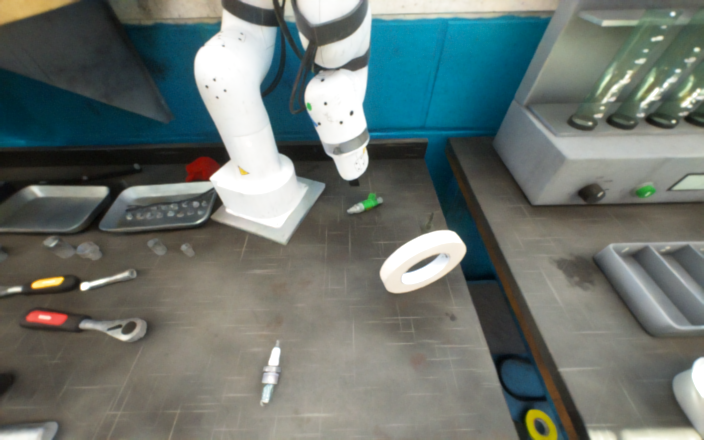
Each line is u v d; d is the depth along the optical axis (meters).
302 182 0.574
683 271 0.373
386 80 0.543
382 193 0.564
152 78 0.531
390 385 0.333
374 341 0.367
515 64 0.523
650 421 0.267
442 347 0.361
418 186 0.577
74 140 0.640
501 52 0.506
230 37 0.341
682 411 0.272
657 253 0.360
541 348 0.325
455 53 0.506
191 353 0.360
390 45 0.493
